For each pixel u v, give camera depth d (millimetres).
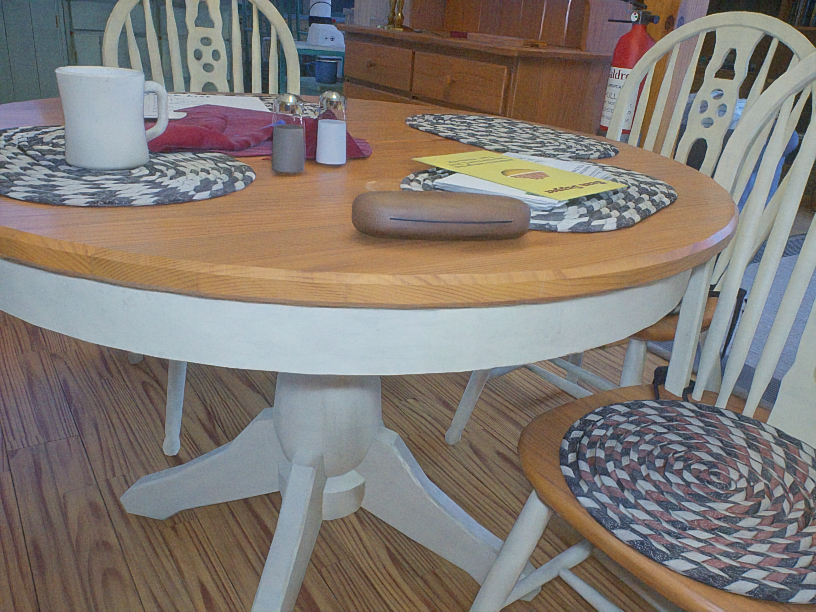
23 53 2983
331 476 1154
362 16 4331
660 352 2197
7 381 1736
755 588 650
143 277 518
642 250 632
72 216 586
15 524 1287
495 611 948
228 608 1150
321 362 577
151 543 1270
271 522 1348
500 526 1392
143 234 558
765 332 2419
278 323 562
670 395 1008
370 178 807
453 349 595
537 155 1015
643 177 918
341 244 576
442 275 530
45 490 1379
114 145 705
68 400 1680
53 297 599
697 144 2675
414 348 585
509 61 1871
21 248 541
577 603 1223
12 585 1158
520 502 1466
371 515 1390
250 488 1246
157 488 1293
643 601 1240
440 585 1235
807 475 826
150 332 578
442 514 1180
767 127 1376
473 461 1587
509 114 1903
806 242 904
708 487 786
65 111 698
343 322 565
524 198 716
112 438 1554
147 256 516
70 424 1590
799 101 1336
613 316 673
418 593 1214
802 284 907
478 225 588
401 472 1165
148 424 1616
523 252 597
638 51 1814
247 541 1296
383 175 827
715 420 932
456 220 582
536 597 1228
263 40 6197
